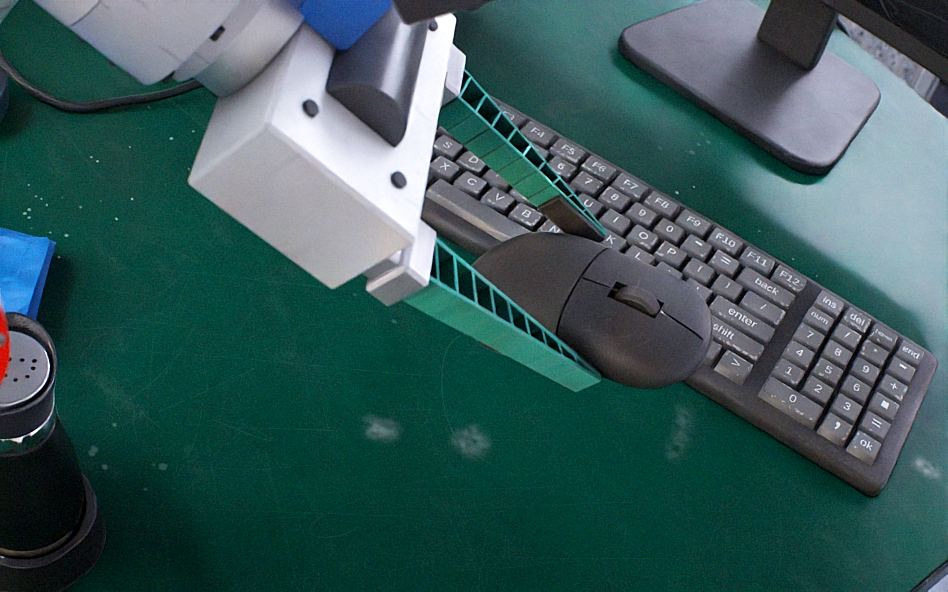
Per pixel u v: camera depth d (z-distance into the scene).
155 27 0.349
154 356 0.648
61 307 0.657
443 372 0.685
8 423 0.457
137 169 0.751
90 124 0.772
